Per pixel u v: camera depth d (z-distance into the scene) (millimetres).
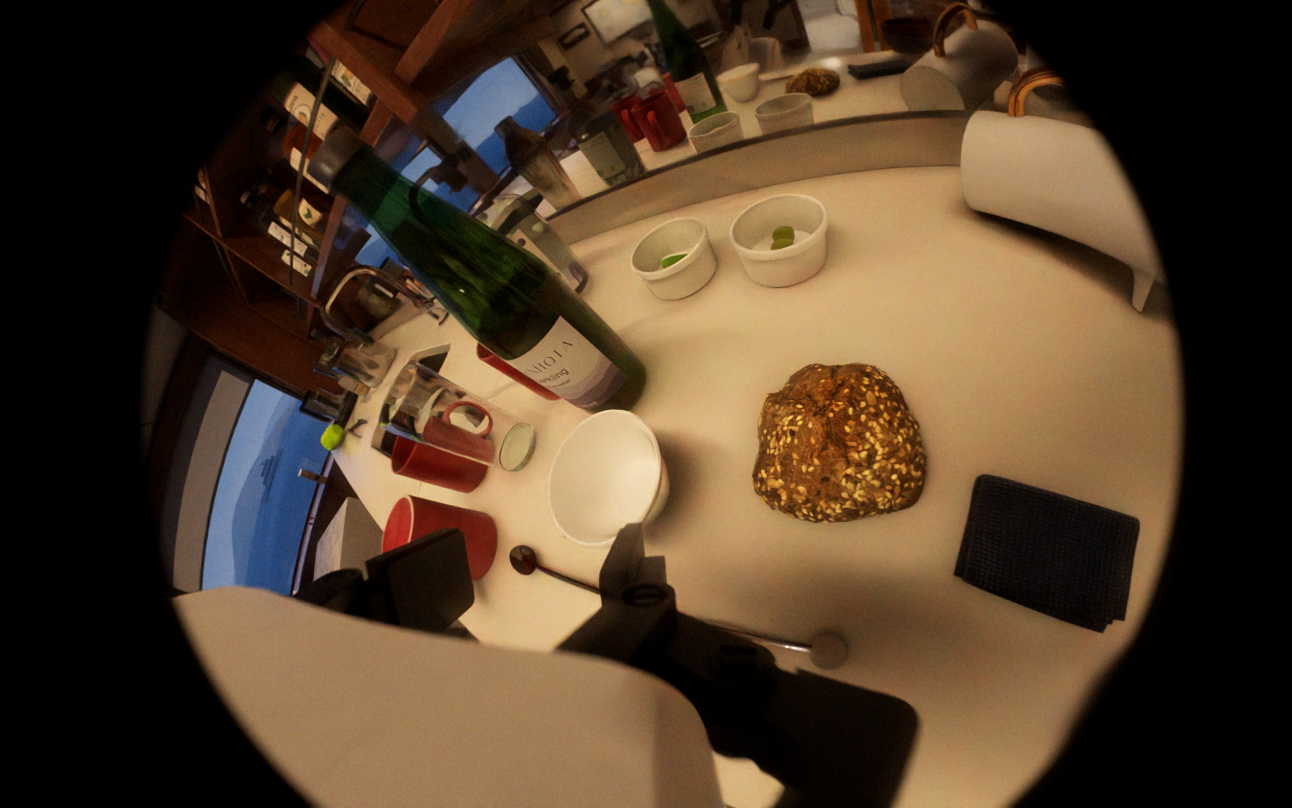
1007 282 173
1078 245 140
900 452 151
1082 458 113
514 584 280
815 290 256
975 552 124
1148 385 87
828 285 252
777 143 290
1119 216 69
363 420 784
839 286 246
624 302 374
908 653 131
